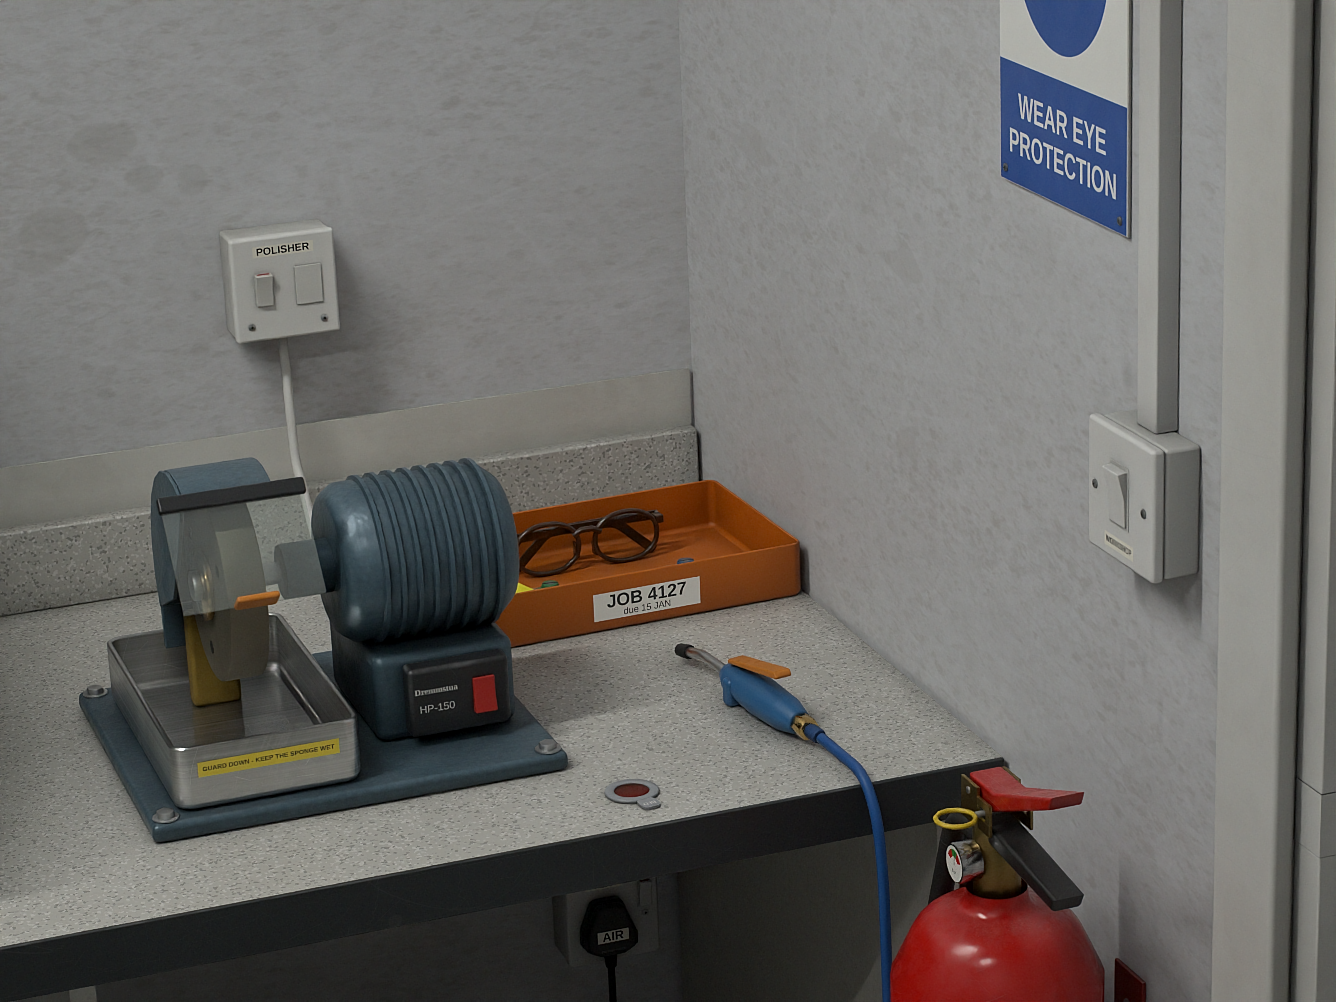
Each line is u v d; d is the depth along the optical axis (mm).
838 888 2630
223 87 2673
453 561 2371
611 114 2795
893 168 2414
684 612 2659
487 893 2262
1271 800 1980
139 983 2882
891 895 2525
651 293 2857
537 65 2760
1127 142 2059
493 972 3001
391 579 2361
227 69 2670
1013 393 2279
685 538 2822
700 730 2444
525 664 2579
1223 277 1977
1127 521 2067
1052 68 2141
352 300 2765
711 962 2960
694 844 2307
